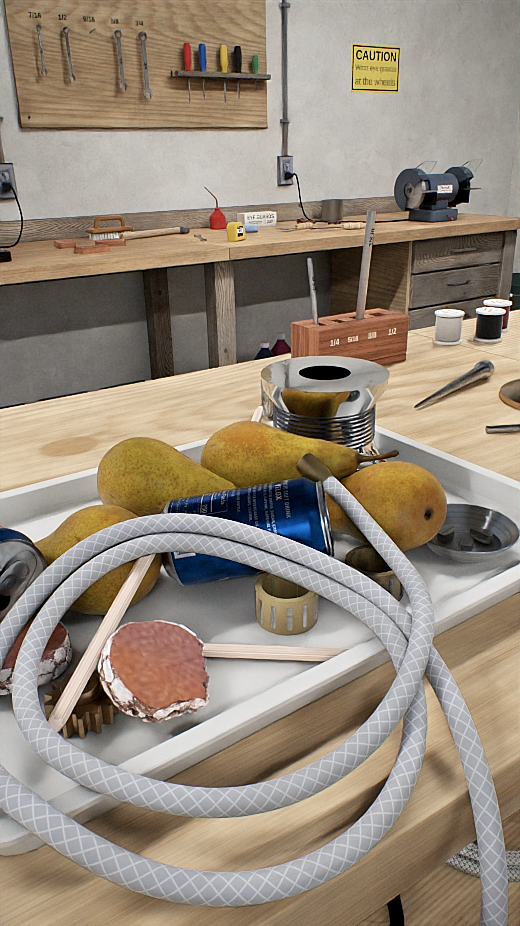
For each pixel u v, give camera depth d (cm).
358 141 346.6
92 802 32.8
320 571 46.8
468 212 401.6
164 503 56.2
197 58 289.5
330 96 330.4
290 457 56.7
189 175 305.7
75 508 65.4
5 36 252.4
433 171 378.2
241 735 38.9
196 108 295.9
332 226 308.9
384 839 33.9
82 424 87.1
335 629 48.2
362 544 58.5
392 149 359.1
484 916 35.3
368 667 43.7
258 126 313.5
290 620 47.1
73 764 32.9
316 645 46.6
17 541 44.4
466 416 87.0
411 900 101.8
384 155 357.6
